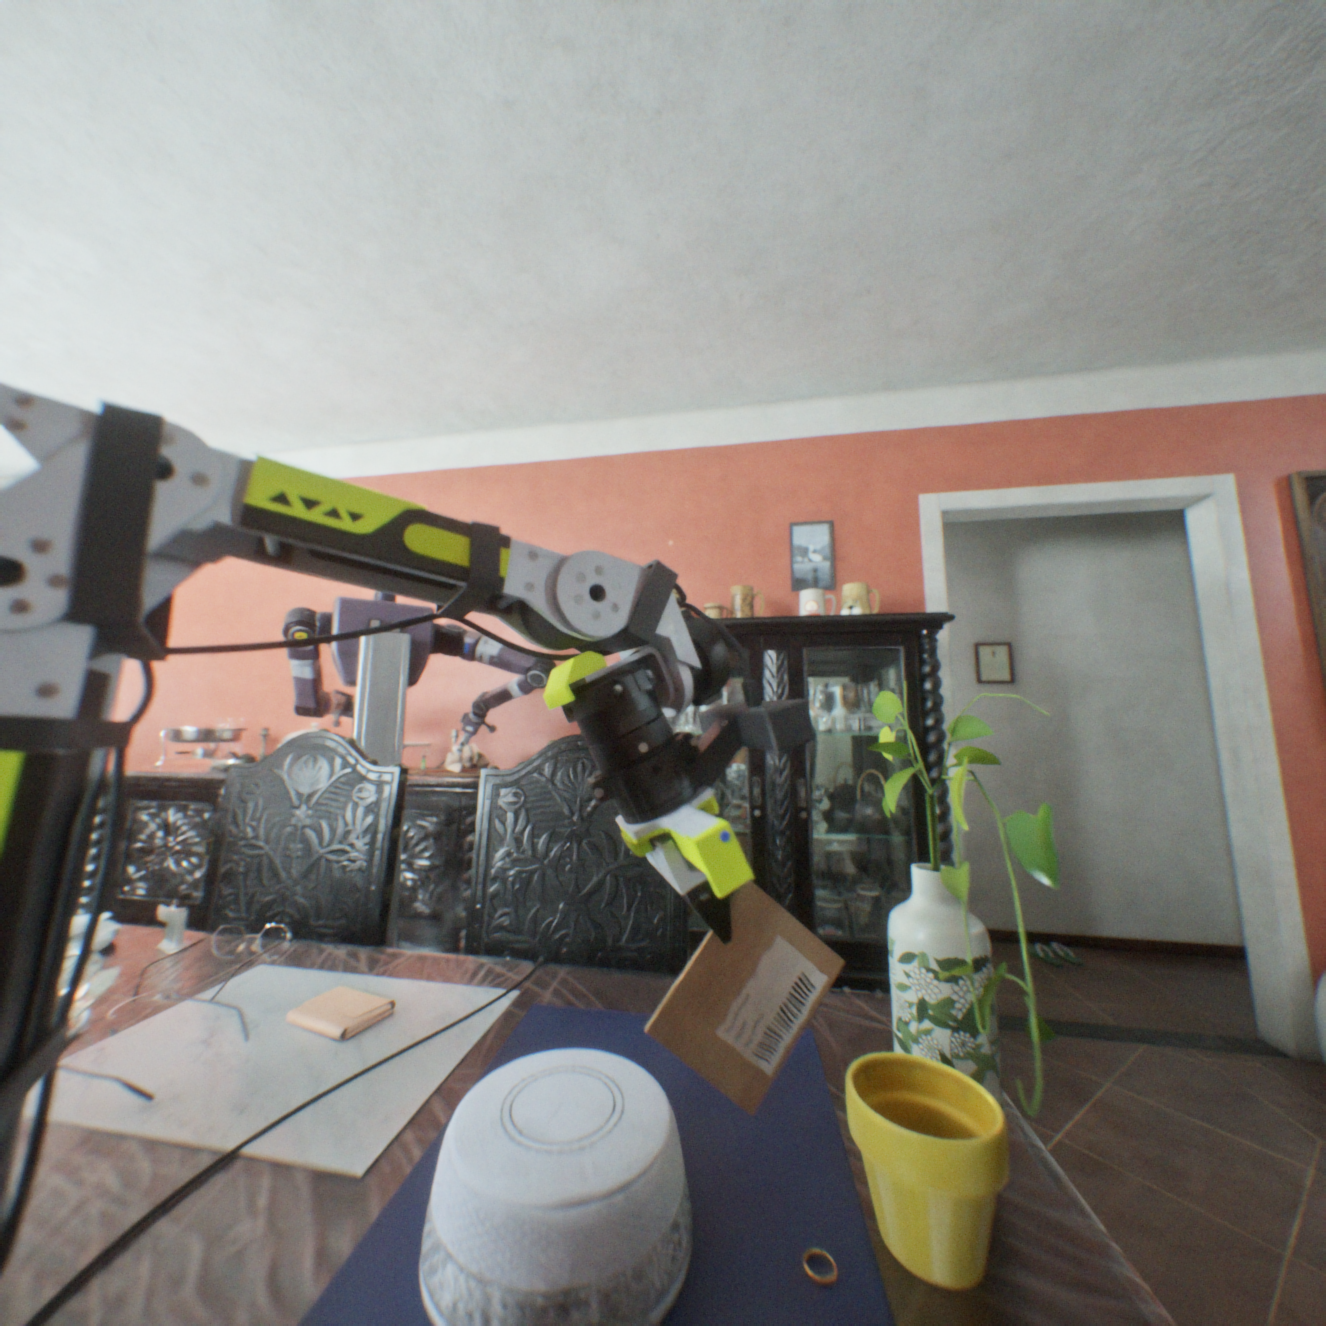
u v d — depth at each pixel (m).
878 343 2.232
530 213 1.688
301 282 1.957
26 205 1.678
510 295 2.005
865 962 1.753
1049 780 3.049
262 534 0.248
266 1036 0.624
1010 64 1.302
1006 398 2.418
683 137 1.469
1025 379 2.414
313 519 0.252
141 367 2.426
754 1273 0.356
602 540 2.676
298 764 1.200
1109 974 2.584
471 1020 0.663
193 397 2.641
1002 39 1.256
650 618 0.346
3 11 1.224
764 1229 0.388
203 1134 0.472
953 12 1.210
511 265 1.877
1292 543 2.140
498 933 1.038
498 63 1.310
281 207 1.677
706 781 0.365
